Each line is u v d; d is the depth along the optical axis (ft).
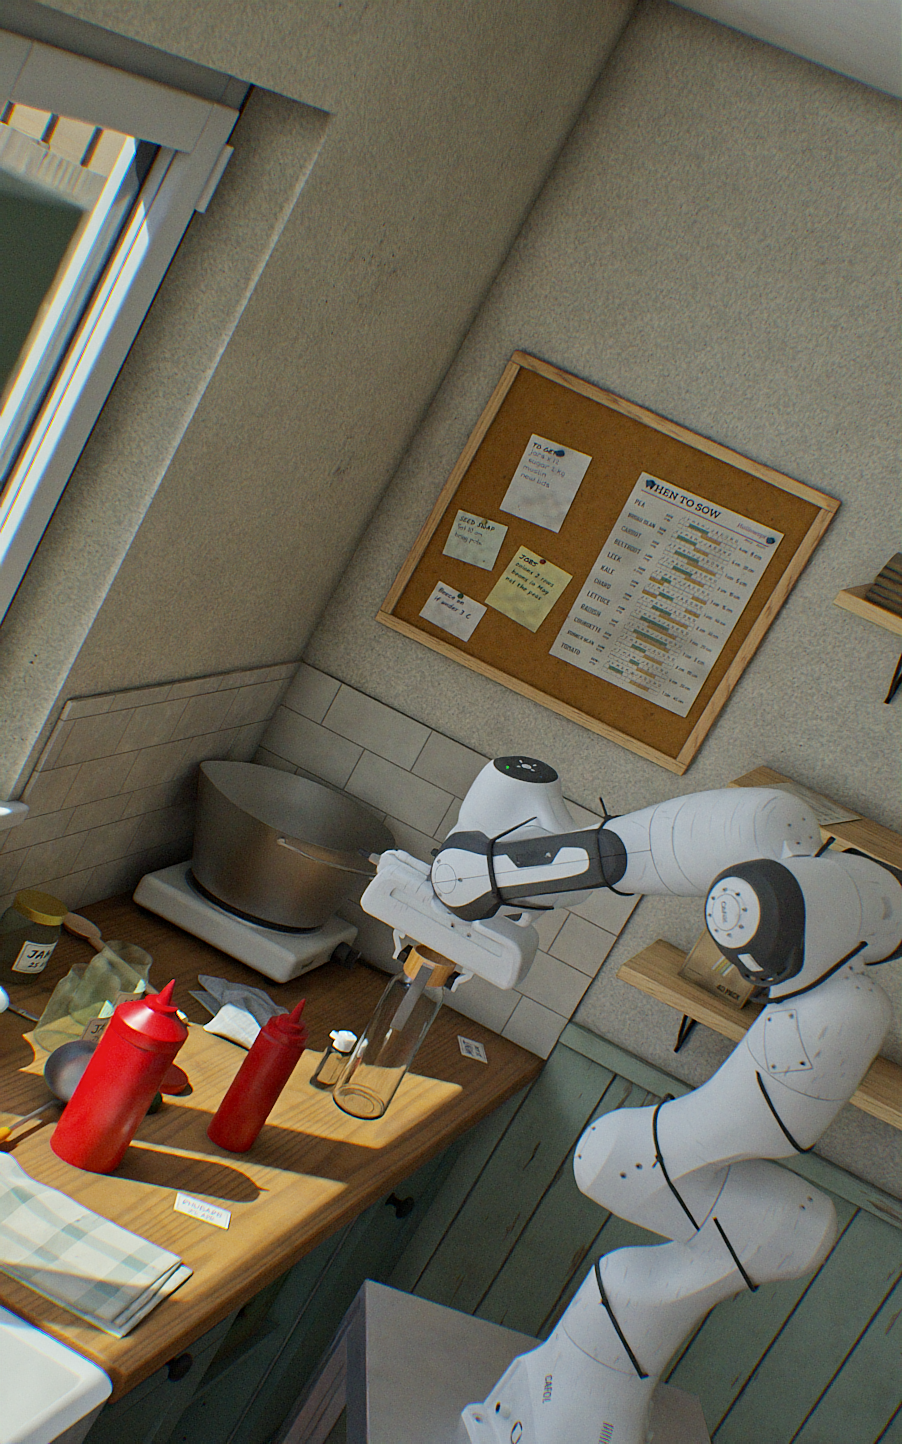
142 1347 7.205
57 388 8.281
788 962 6.746
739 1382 10.756
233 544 9.503
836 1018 6.752
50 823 9.404
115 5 6.569
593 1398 7.319
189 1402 9.306
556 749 10.636
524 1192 10.973
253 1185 8.495
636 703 10.454
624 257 10.214
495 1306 11.105
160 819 10.483
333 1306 10.508
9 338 2.388
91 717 9.163
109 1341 7.160
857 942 6.868
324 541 10.392
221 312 8.396
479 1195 11.050
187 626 9.566
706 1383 10.810
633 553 10.354
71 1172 8.031
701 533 10.242
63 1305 7.231
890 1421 10.571
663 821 7.302
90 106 7.263
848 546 10.073
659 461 10.264
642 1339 7.292
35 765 9.022
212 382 8.480
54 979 9.433
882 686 10.111
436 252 9.638
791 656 10.222
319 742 10.987
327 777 10.999
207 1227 8.068
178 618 9.437
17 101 6.908
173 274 8.436
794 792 10.041
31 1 6.816
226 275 8.369
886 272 9.859
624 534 10.356
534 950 8.420
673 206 10.112
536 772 8.037
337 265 8.857
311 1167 8.823
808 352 10.012
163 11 6.803
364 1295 8.057
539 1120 10.896
